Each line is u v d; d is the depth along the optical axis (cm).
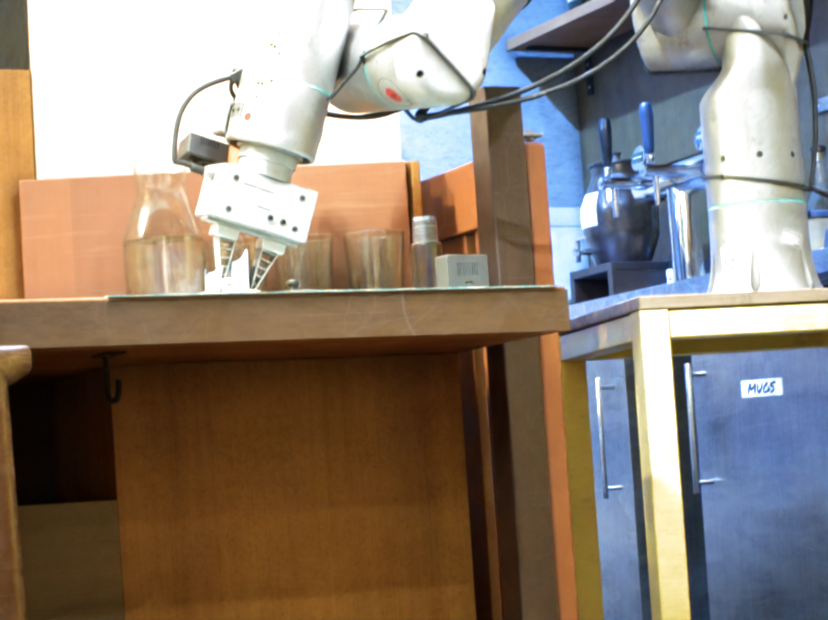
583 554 270.9
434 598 236.4
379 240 248.6
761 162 259.1
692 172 461.8
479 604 250.7
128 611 221.0
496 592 248.4
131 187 245.2
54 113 247.4
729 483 388.5
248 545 227.5
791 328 245.7
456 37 216.7
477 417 249.6
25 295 242.7
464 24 217.2
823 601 363.1
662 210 518.5
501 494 232.6
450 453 238.9
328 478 232.2
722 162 261.1
